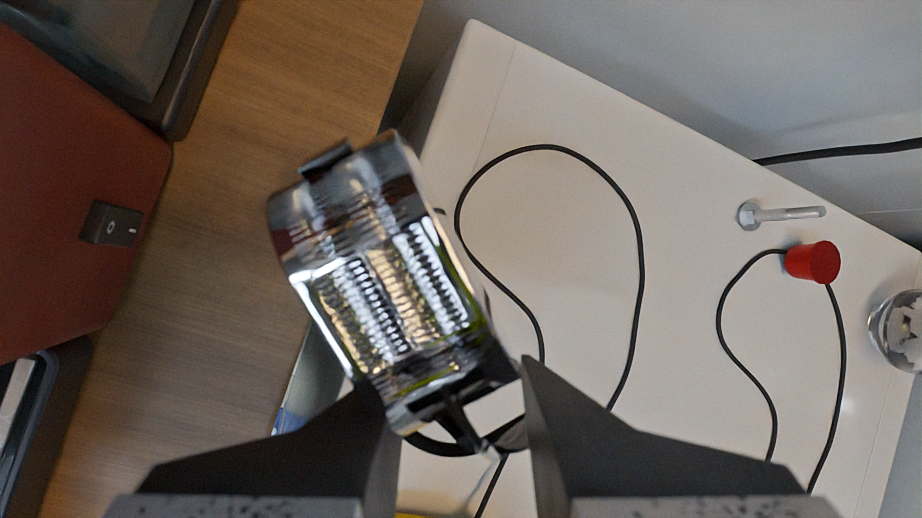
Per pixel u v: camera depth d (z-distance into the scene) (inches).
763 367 16.07
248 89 8.96
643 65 15.92
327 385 15.33
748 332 15.86
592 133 14.11
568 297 13.96
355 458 3.17
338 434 3.49
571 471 3.00
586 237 14.10
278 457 3.19
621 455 3.15
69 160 5.07
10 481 6.68
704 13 12.67
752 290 15.88
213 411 8.87
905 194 18.24
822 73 13.35
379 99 9.64
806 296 16.57
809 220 16.56
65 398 7.46
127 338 8.46
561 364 13.94
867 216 21.27
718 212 15.43
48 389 6.82
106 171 5.97
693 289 15.20
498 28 16.59
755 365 15.97
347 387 12.28
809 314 16.63
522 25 15.96
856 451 17.43
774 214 14.54
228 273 8.91
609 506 2.65
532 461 4.30
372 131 9.61
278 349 9.18
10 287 4.79
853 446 17.38
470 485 13.22
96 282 6.80
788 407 16.42
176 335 8.68
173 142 8.62
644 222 14.65
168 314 8.64
